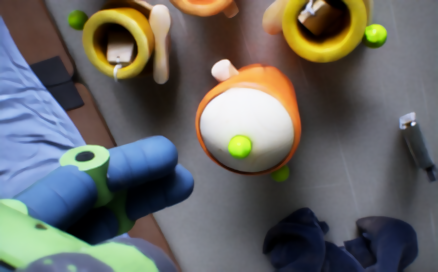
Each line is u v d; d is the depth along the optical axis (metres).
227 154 0.282
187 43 0.340
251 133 0.269
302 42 0.282
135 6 0.325
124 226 0.142
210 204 0.418
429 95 0.314
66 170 0.118
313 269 0.384
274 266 0.413
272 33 0.302
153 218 0.438
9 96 0.400
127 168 0.127
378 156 0.349
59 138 0.410
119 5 0.327
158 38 0.325
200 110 0.289
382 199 0.368
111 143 0.399
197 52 0.342
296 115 0.277
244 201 0.406
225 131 0.274
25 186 0.457
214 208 0.420
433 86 0.310
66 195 0.112
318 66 0.323
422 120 0.325
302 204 0.391
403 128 0.296
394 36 0.299
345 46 0.275
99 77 0.376
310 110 0.343
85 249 0.063
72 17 0.313
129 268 0.061
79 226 0.128
